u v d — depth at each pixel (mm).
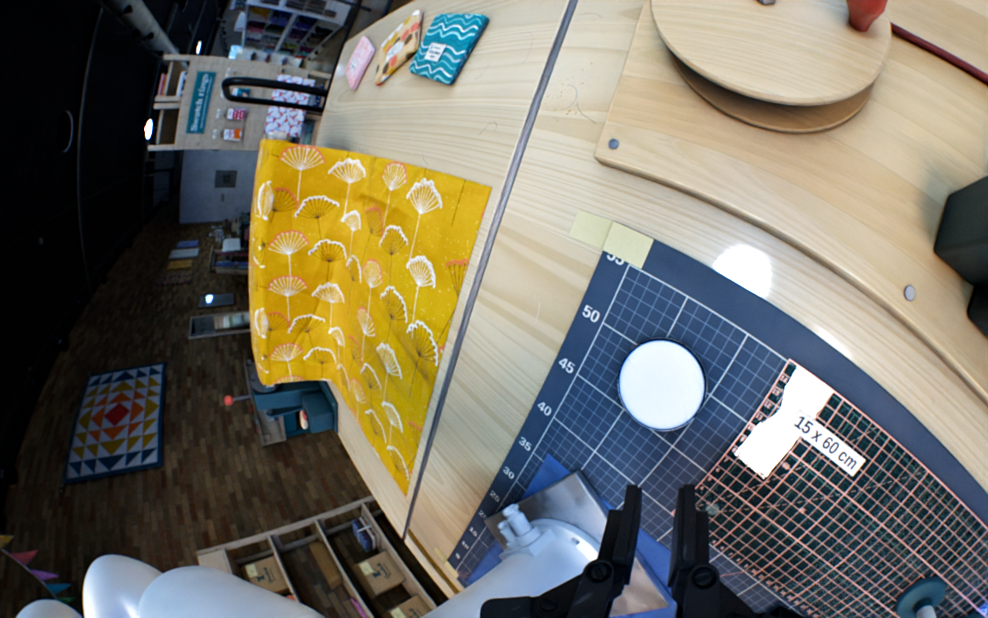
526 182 276
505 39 261
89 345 1976
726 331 174
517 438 318
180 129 1038
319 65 3952
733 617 54
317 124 1692
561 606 85
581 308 252
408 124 403
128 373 2106
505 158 289
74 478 933
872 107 61
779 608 121
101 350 2069
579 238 248
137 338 2586
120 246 3717
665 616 201
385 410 536
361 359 584
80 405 1408
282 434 2571
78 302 1266
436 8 333
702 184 159
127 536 1016
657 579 208
